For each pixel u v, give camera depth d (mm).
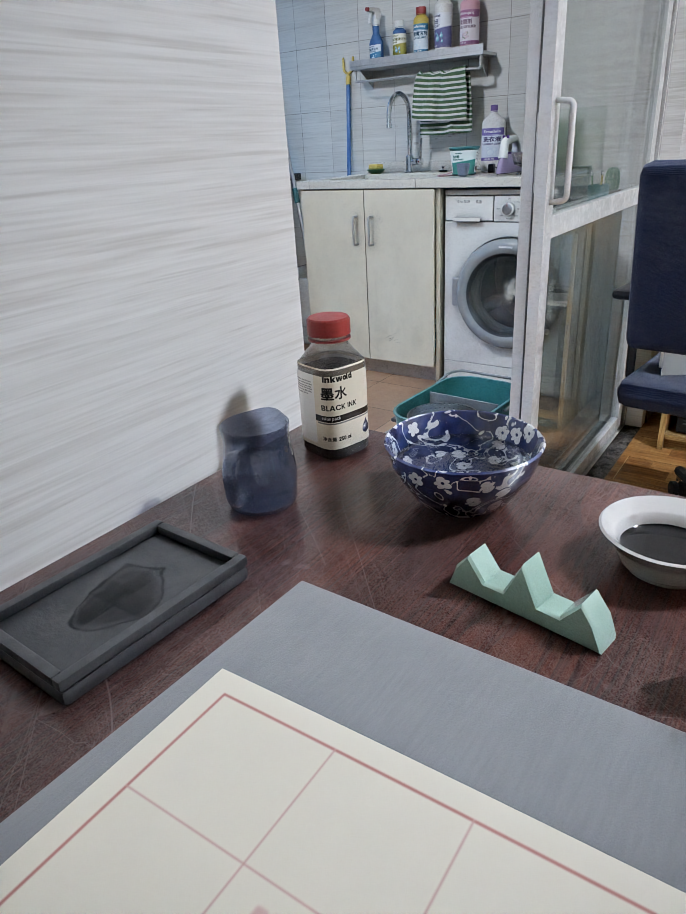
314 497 595
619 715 353
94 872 290
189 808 315
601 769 324
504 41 2984
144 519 575
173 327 595
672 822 297
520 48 2958
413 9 3153
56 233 488
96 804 321
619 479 2193
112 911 274
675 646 401
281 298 706
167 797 322
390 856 289
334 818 306
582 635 401
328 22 3412
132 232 541
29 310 483
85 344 526
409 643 412
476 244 2794
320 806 312
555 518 541
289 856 291
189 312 607
